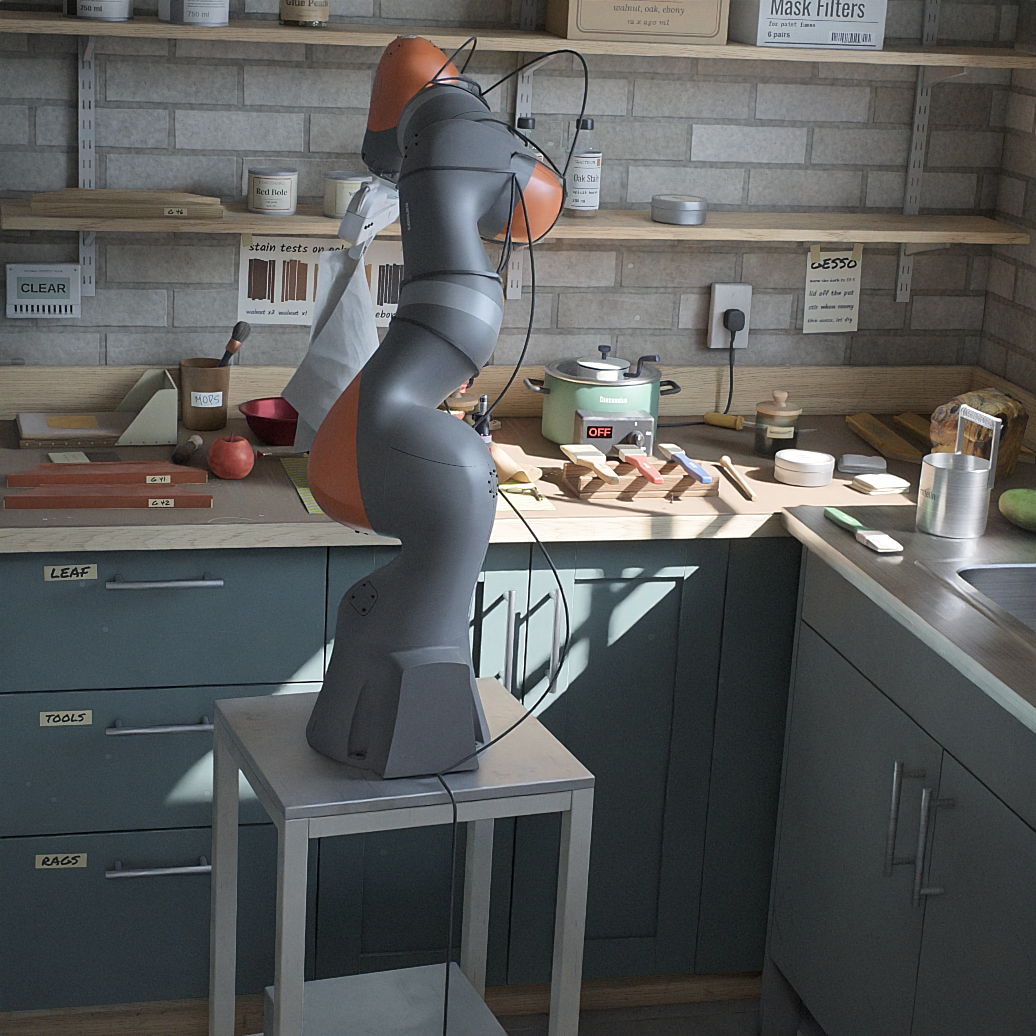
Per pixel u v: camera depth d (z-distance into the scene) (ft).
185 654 10.656
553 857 11.458
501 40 11.474
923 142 12.876
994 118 12.986
